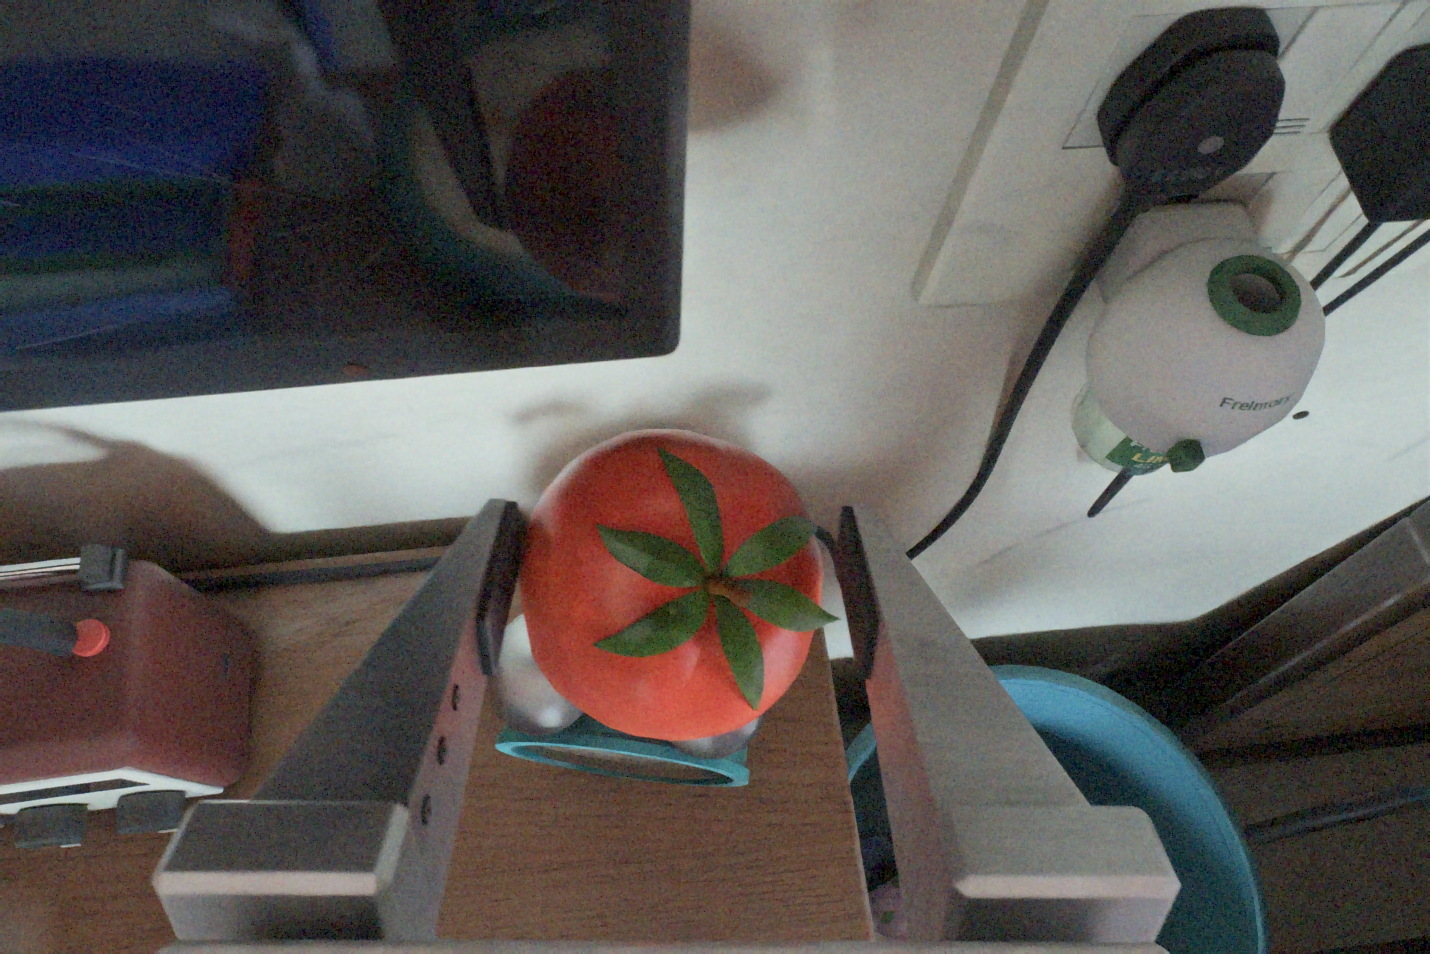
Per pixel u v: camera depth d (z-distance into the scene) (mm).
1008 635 947
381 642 145
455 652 144
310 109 130
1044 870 109
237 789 436
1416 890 1192
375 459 418
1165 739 896
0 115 125
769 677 175
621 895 425
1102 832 114
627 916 422
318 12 116
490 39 123
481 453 425
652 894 426
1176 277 276
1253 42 227
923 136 270
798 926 423
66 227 145
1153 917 111
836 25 231
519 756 404
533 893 424
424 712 133
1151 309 277
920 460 495
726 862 432
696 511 167
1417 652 910
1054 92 248
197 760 386
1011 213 295
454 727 142
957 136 272
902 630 151
